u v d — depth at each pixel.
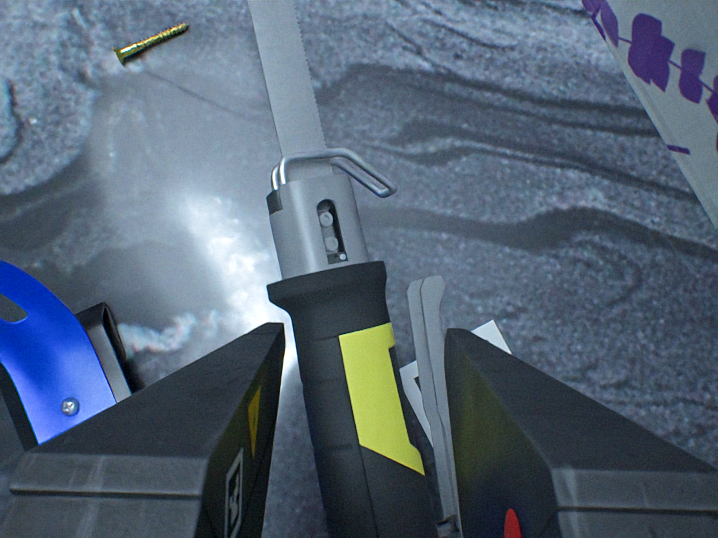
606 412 0.104
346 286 0.155
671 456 0.087
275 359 0.151
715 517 0.079
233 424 0.097
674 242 0.288
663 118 0.287
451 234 0.284
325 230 0.163
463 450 0.141
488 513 0.115
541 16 0.301
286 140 0.169
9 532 0.075
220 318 0.275
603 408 0.106
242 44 0.294
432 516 0.162
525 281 0.283
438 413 0.171
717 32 0.236
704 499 0.079
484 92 0.295
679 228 0.289
